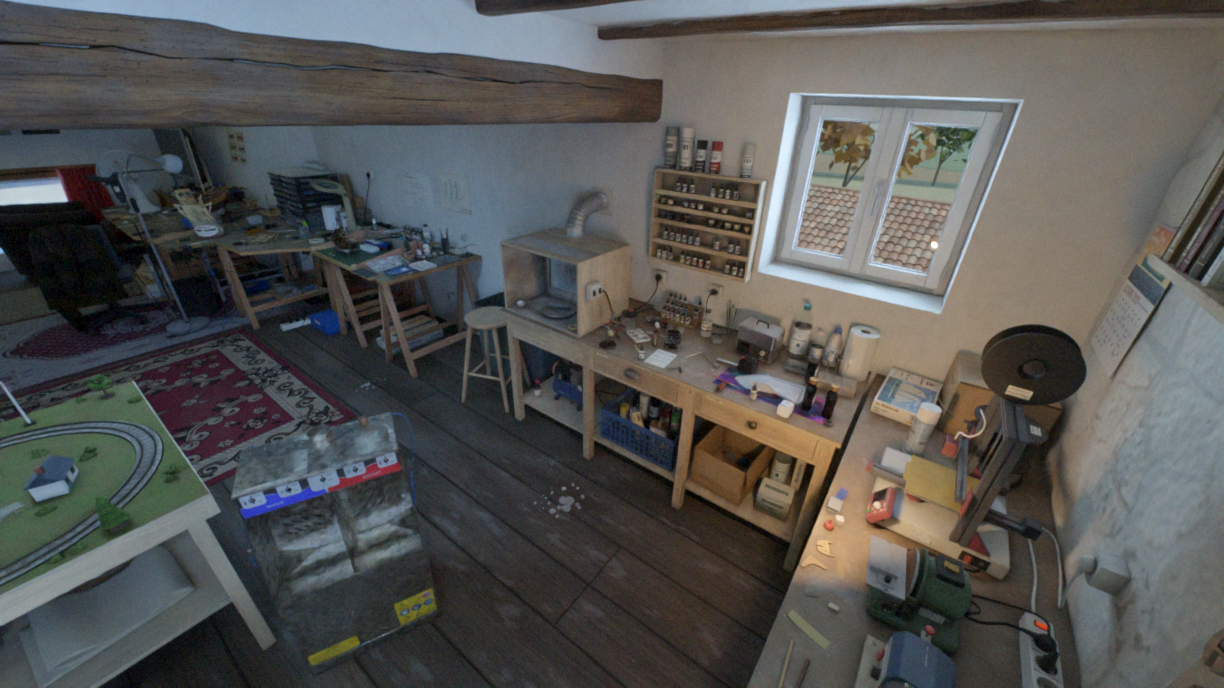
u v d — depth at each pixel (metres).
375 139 3.853
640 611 1.859
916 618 1.042
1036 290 1.647
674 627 1.806
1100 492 1.156
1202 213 0.753
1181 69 1.269
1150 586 0.867
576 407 2.819
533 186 2.958
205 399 3.004
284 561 1.540
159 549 1.648
